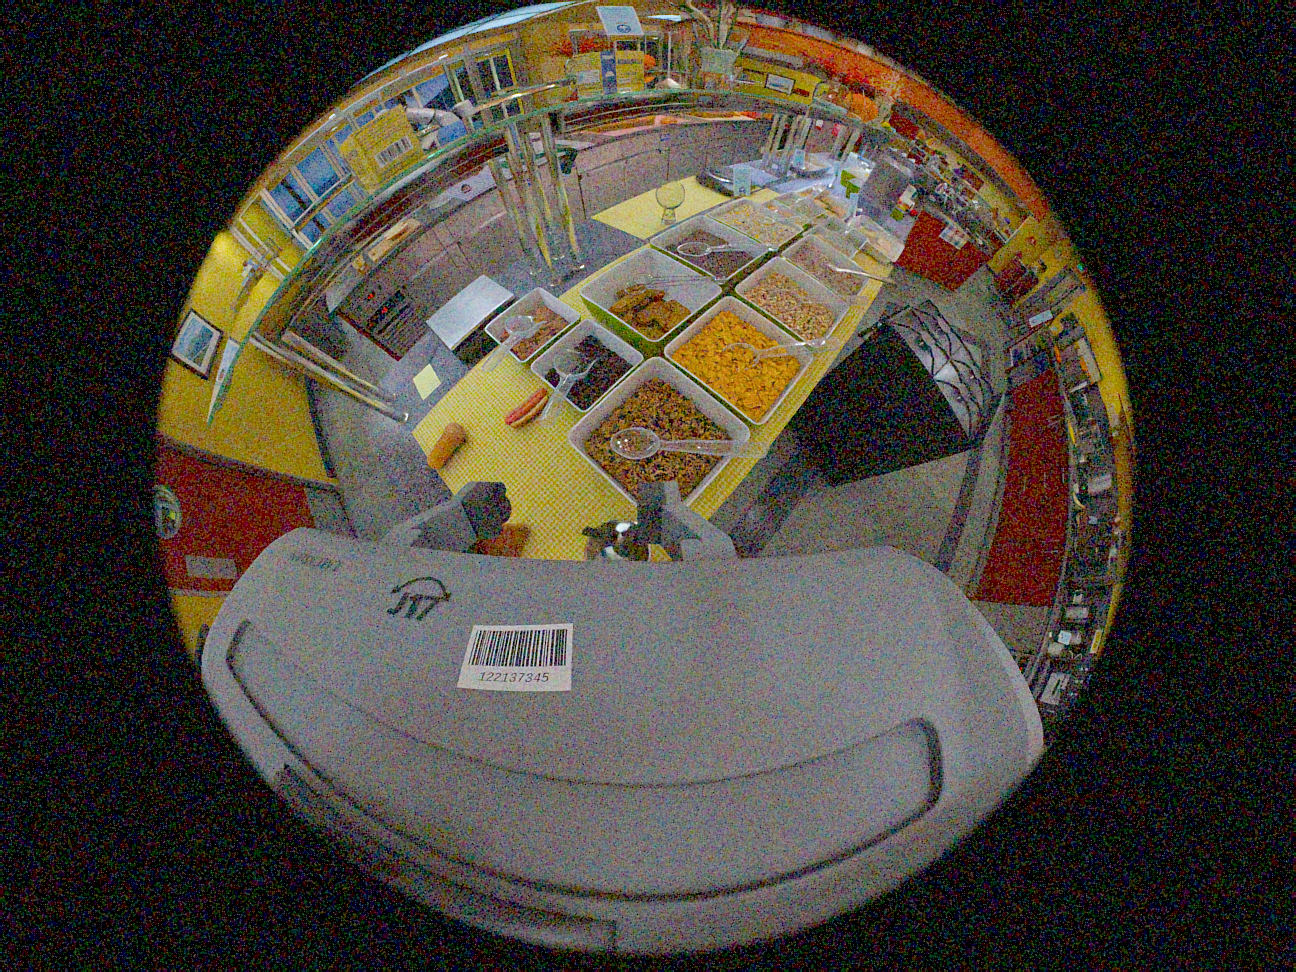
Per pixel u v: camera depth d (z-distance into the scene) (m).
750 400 0.532
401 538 0.063
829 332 0.554
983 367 1.770
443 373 0.664
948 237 1.303
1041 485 0.919
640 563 0.052
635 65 0.186
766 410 0.548
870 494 1.482
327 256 0.204
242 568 0.453
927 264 1.799
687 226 0.652
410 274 1.110
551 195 1.346
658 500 0.086
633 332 0.546
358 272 0.885
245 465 0.670
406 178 0.211
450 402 0.641
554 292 0.718
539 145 1.033
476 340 0.628
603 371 0.595
